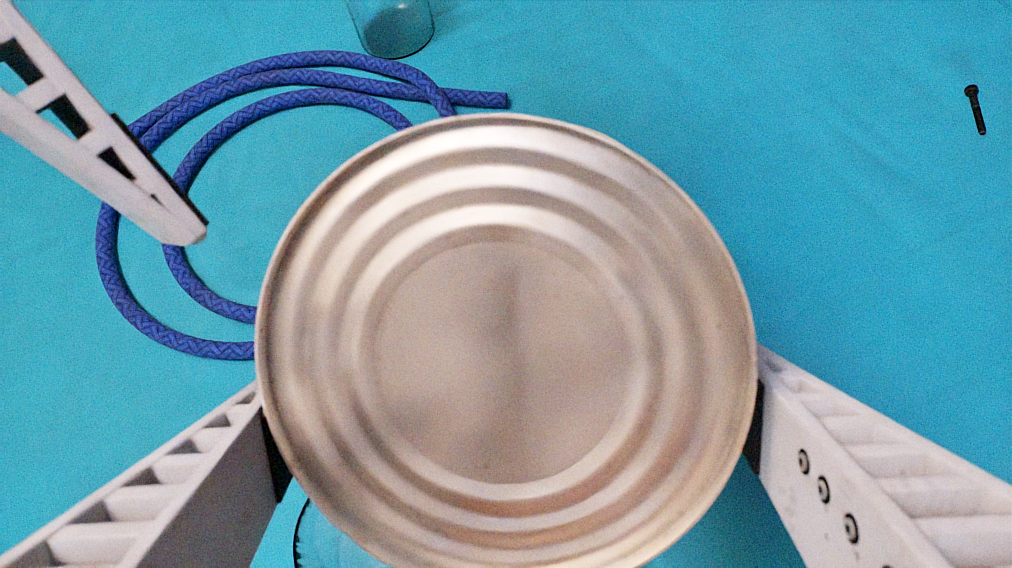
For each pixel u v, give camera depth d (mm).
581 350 108
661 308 105
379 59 576
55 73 93
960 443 406
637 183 102
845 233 475
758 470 118
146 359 485
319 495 118
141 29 642
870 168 496
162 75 611
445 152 104
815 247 472
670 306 104
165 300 505
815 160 504
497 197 105
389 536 119
